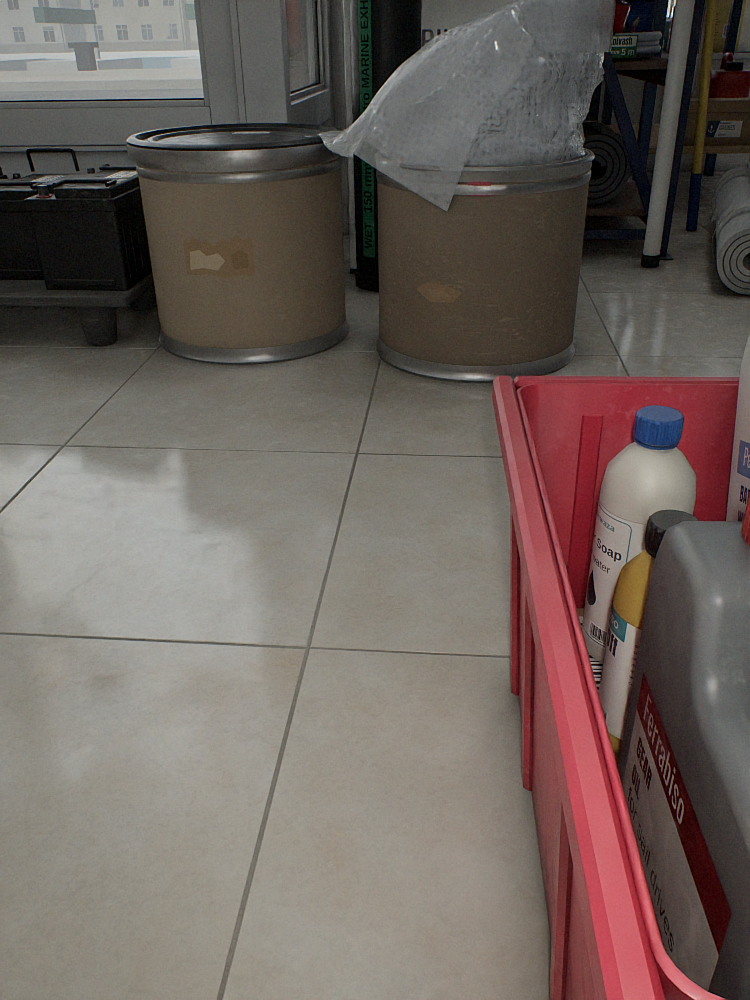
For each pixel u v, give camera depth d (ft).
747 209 6.677
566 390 2.208
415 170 4.417
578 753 1.071
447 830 2.118
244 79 5.733
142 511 3.581
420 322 4.798
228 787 2.255
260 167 4.647
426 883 1.987
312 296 5.155
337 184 5.117
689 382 2.199
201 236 4.827
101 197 5.065
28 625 2.896
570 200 4.522
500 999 1.745
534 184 4.341
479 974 1.793
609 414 2.230
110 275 5.291
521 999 1.745
